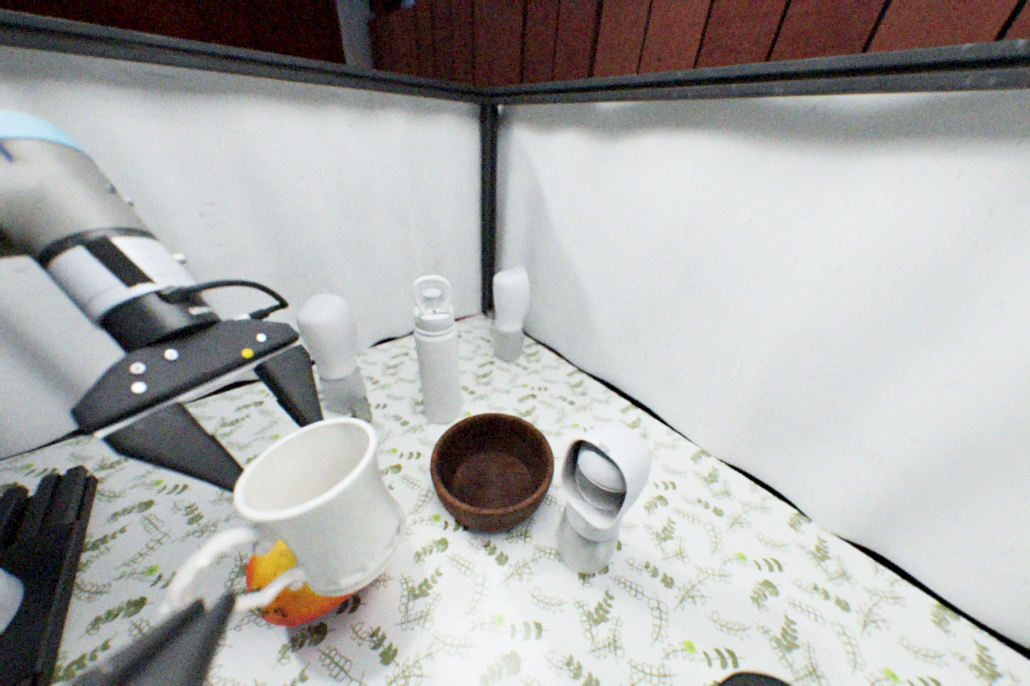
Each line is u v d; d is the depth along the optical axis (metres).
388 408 0.677
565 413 0.692
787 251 0.453
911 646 0.391
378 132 0.670
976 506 0.394
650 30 0.644
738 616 0.407
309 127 0.597
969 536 0.407
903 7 0.426
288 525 0.205
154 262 0.235
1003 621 0.401
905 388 0.407
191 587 0.186
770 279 0.476
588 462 0.336
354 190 0.684
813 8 0.482
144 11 1.072
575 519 0.385
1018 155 0.300
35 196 0.206
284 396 0.280
